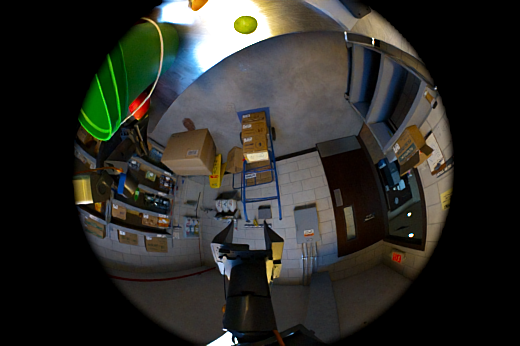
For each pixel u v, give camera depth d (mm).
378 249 731
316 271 1059
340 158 1611
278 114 1311
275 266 138
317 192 1685
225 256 113
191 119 1195
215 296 732
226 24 73
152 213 1031
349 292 417
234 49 129
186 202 2155
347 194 1349
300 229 1461
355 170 1423
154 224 1021
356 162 1459
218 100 1039
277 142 1842
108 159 67
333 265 1026
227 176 2626
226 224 2106
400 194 2031
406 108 284
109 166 68
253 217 1954
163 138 1360
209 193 2655
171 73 132
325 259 1142
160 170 1381
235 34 98
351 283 576
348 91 887
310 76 820
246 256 121
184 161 1171
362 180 1309
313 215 1473
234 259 115
